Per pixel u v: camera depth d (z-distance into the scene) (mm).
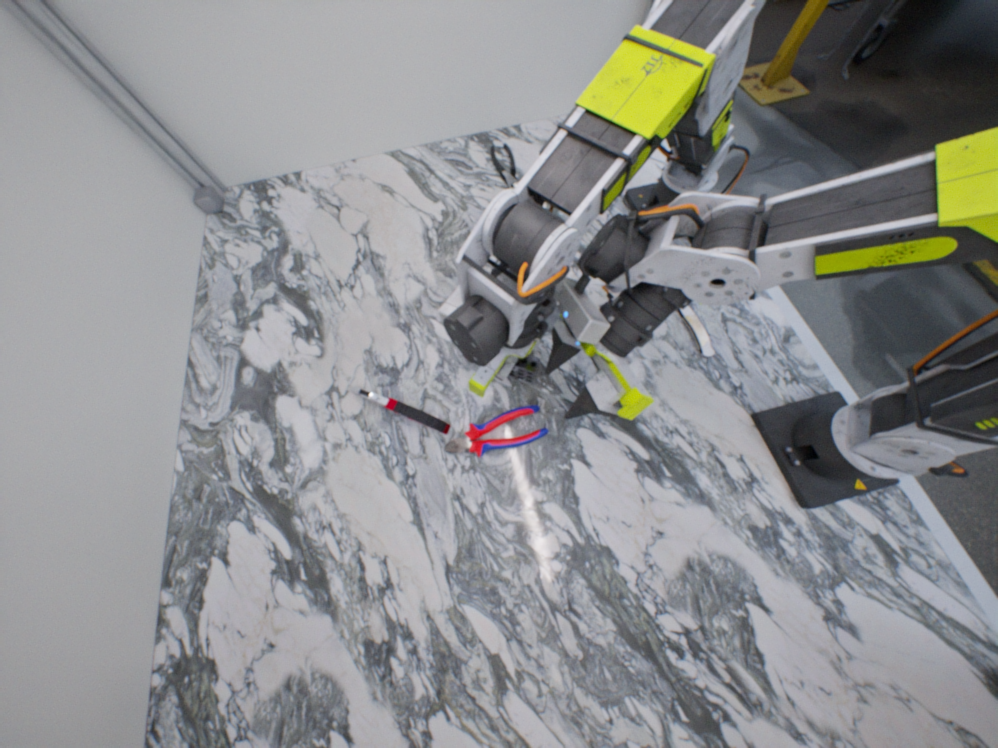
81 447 374
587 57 655
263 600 409
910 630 369
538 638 383
